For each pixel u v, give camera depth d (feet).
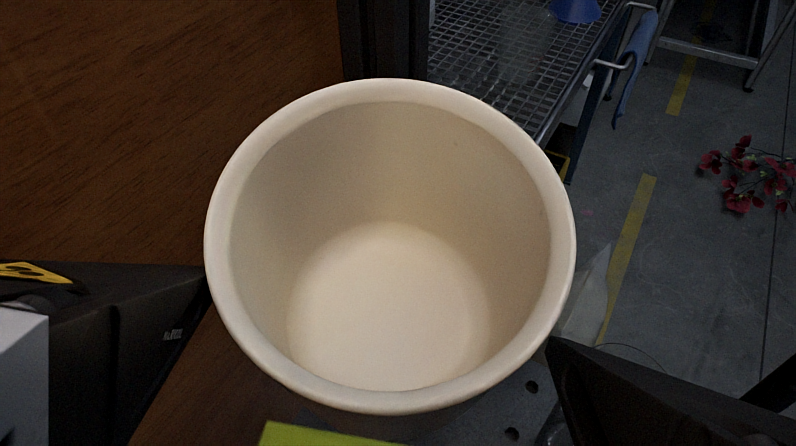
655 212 5.561
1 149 0.519
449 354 0.567
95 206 0.641
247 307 0.350
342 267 0.616
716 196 5.722
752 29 8.340
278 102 0.880
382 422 0.349
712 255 5.150
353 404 0.296
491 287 0.559
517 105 3.089
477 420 1.486
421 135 0.462
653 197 5.718
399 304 0.595
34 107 0.532
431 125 0.446
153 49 0.629
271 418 1.352
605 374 0.308
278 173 0.430
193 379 0.970
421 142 0.471
